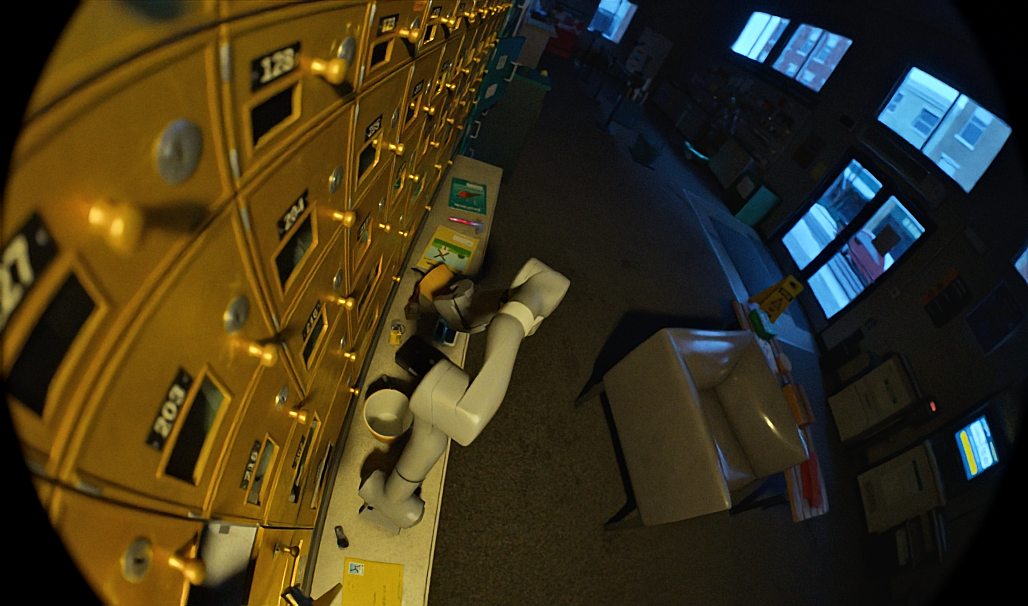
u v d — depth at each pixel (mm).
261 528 220
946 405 1509
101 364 60
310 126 179
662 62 8606
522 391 1650
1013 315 934
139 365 82
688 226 3706
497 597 992
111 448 62
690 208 4128
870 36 2567
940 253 1876
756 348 1382
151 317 88
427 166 758
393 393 643
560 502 1342
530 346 1843
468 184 1365
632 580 1166
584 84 6834
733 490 1175
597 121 5070
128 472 69
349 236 348
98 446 55
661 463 1077
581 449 1548
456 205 1250
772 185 4688
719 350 1287
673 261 3022
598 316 2182
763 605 1145
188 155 87
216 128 98
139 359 82
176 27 54
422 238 1084
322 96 179
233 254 143
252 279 168
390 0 199
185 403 116
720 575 1254
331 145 224
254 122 164
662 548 1306
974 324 1382
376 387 733
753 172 4710
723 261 3506
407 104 387
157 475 89
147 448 84
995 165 1101
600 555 1219
